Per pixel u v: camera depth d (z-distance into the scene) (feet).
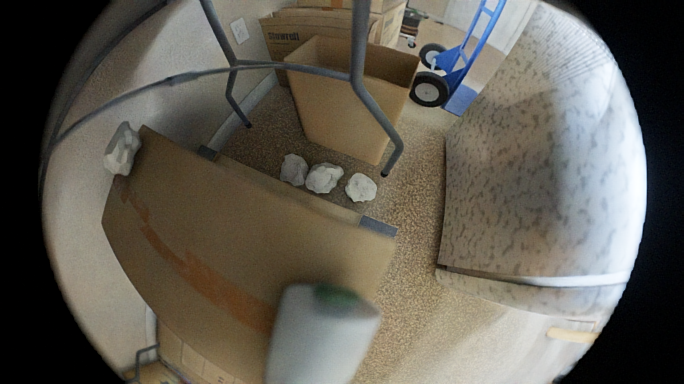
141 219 0.631
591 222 0.254
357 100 1.336
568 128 0.433
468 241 1.339
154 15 0.412
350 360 0.298
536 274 0.527
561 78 0.382
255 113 2.586
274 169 2.266
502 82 1.032
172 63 1.014
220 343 0.460
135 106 0.866
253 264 0.602
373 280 0.590
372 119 1.491
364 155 2.162
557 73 0.400
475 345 1.389
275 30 1.637
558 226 0.481
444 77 2.108
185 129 1.643
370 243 0.634
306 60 1.432
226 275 0.580
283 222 0.658
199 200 0.679
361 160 2.306
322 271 0.601
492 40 3.852
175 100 1.316
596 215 0.227
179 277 0.557
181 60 1.093
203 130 1.932
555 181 0.555
